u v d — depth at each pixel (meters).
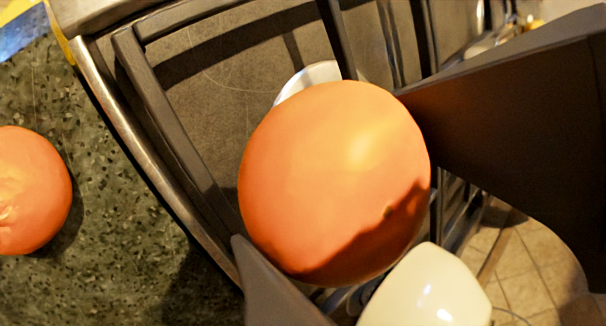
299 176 0.051
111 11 0.098
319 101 0.056
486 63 0.050
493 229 0.554
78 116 0.106
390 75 0.256
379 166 0.052
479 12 0.375
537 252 0.454
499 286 0.442
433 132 0.074
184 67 0.140
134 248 0.140
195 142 0.157
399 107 0.059
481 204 0.526
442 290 0.239
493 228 0.557
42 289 0.106
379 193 0.054
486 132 0.061
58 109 0.099
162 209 0.147
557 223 0.058
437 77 0.064
